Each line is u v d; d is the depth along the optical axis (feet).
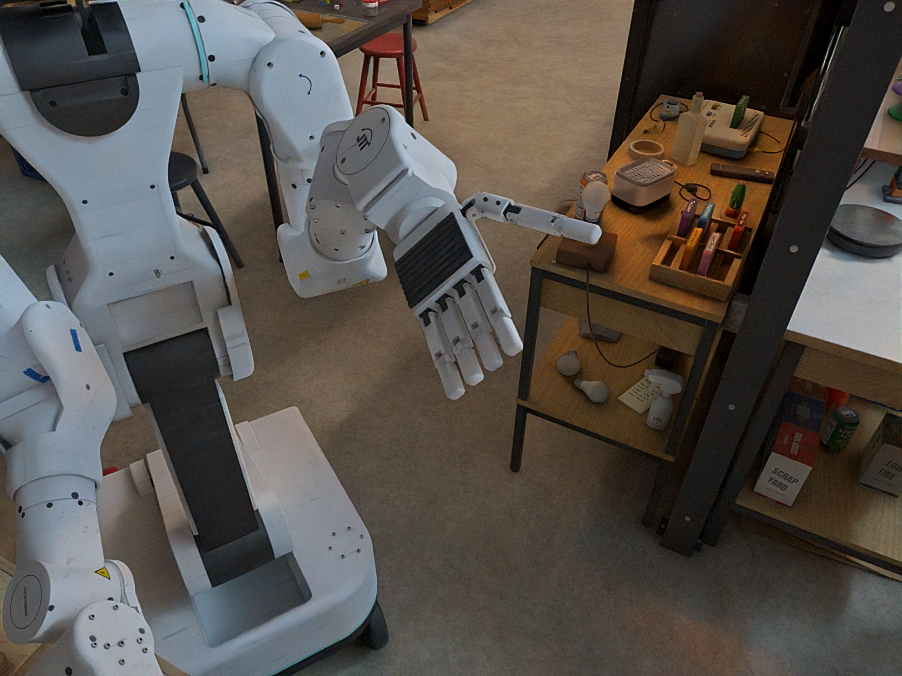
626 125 8.344
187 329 3.275
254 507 4.059
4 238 9.612
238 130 12.293
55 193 10.546
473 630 5.572
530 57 15.310
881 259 5.155
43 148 2.421
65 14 2.288
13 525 6.211
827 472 5.988
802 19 6.874
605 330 6.744
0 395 2.610
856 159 3.671
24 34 2.228
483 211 1.988
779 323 4.416
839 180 3.769
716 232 5.463
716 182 6.127
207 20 2.464
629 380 6.327
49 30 2.257
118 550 4.643
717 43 7.347
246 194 10.636
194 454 3.673
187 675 2.553
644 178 5.606
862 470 5.912
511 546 6.151
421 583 5.868
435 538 6.196
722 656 5.454
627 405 6.072
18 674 2.545
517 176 11.232
